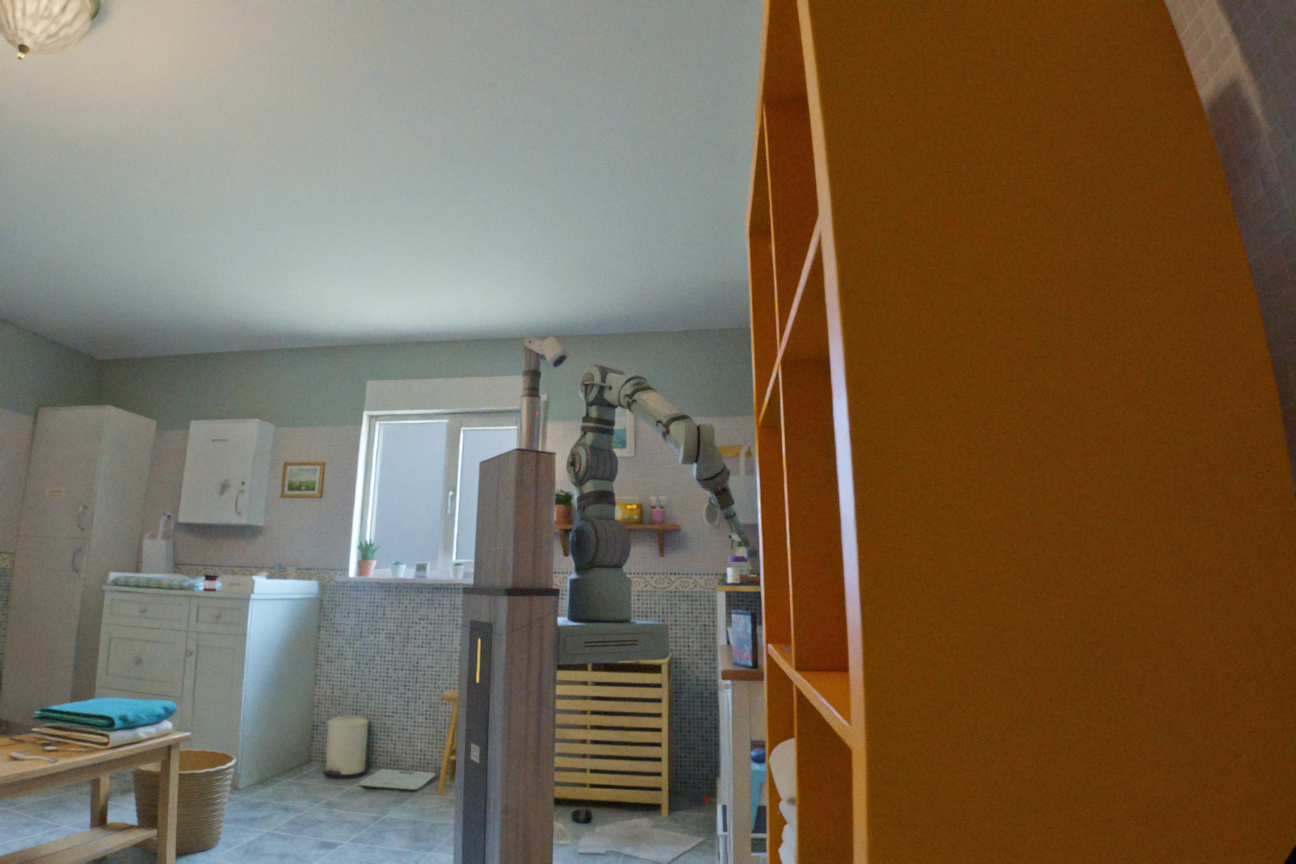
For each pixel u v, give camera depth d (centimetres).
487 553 152.5
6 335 368.5
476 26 171.6
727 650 196.2
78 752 176.4
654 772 294.9
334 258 300.6
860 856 38.2
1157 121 43.5
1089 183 43.3
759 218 122.5
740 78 189.6
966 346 42.1
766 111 91.6
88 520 365.6
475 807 136.8
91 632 361.3
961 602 38.8
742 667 155.8
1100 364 40.6
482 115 206.8
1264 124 44.9
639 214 262.9
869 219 45.0
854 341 43.3
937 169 45.1
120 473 389.4
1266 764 33.6
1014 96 45.5
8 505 366.8
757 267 125.0
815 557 77.5
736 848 144.7
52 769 160.9
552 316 364.6
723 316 362.1
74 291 330.2
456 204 257.0
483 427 392.9
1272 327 46.6
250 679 312.8
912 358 42.5
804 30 52.1
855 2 49.1
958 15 47.6
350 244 287.9
